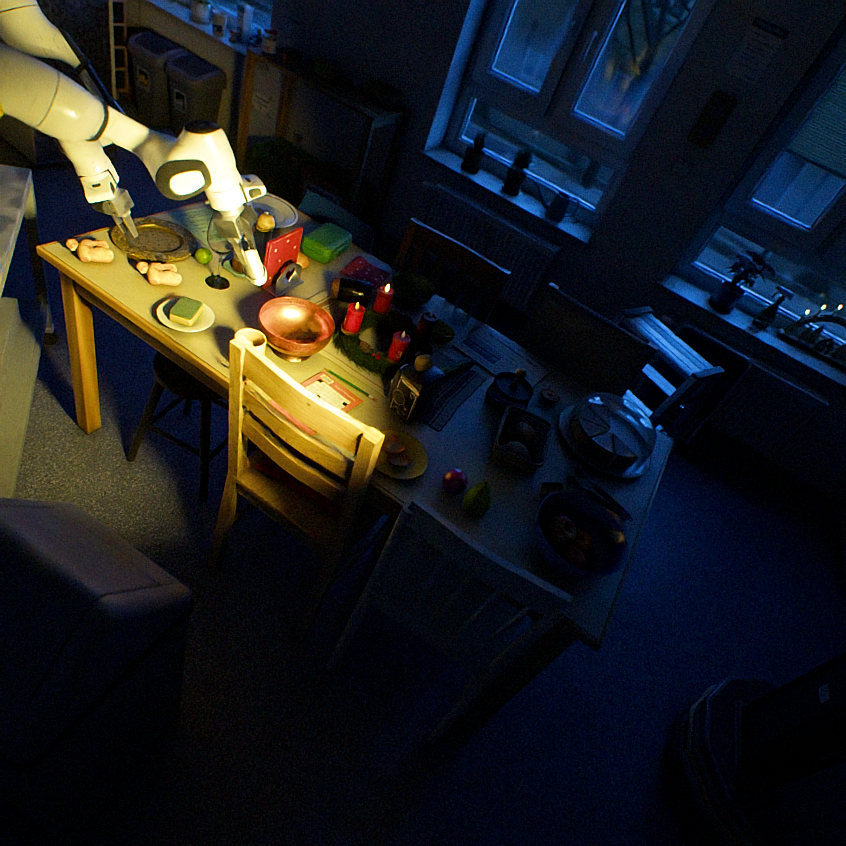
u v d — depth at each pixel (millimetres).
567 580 1370
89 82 1446
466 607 1570
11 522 969
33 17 1341
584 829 1700
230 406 1442
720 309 3070
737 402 3096
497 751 1781
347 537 1501
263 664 1753
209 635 1764
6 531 950
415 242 2103
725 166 2730
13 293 2514
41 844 1331
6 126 3246
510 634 1553
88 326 1838
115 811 1411
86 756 1133
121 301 1580
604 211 3310
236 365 1325
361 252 2159
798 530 3016
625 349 1967
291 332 1662
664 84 2868
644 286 3174
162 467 2128
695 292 3162
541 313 2071
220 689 1669
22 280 2586
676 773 1834
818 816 1670
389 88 3287
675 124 2749
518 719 1870
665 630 2300
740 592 2573
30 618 920
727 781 1661
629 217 3044
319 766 1609
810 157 2726
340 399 1559
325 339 1558
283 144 3812
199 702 1630
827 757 1502
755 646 2382
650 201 2959
